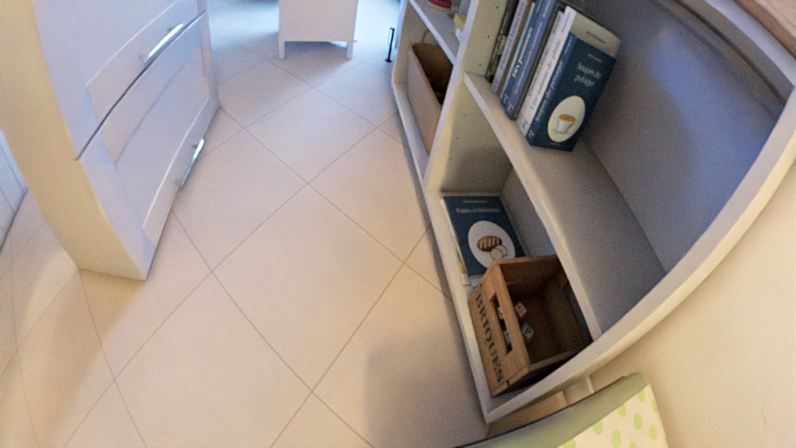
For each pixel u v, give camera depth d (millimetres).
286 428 530
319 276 764
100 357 437
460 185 924
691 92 336
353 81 1393
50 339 367
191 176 845
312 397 585
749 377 219
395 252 864
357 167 1036
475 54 633
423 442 578
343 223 883
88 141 358
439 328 754
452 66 1207
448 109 726
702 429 294
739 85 234
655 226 442
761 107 198
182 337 564
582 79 436
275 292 706
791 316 152
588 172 531
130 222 530
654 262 422
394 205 970
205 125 969
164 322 566
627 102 489
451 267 764
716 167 303
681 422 348
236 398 533
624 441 280
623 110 502
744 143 241
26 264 408
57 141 278
